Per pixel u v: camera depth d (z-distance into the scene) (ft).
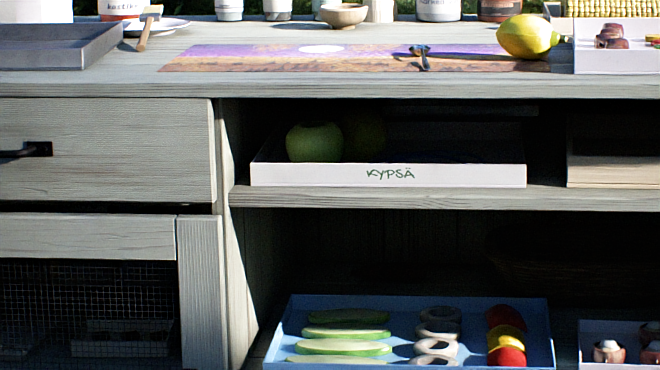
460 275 7.278
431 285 7.132
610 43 5.649
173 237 5.648
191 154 5.550
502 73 5.502
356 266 7.461
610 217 7.316
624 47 5.634
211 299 5.695
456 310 6.598
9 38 6.533
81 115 5.565
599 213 7.323
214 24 7.003
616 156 5.602
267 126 6.607
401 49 6.106
